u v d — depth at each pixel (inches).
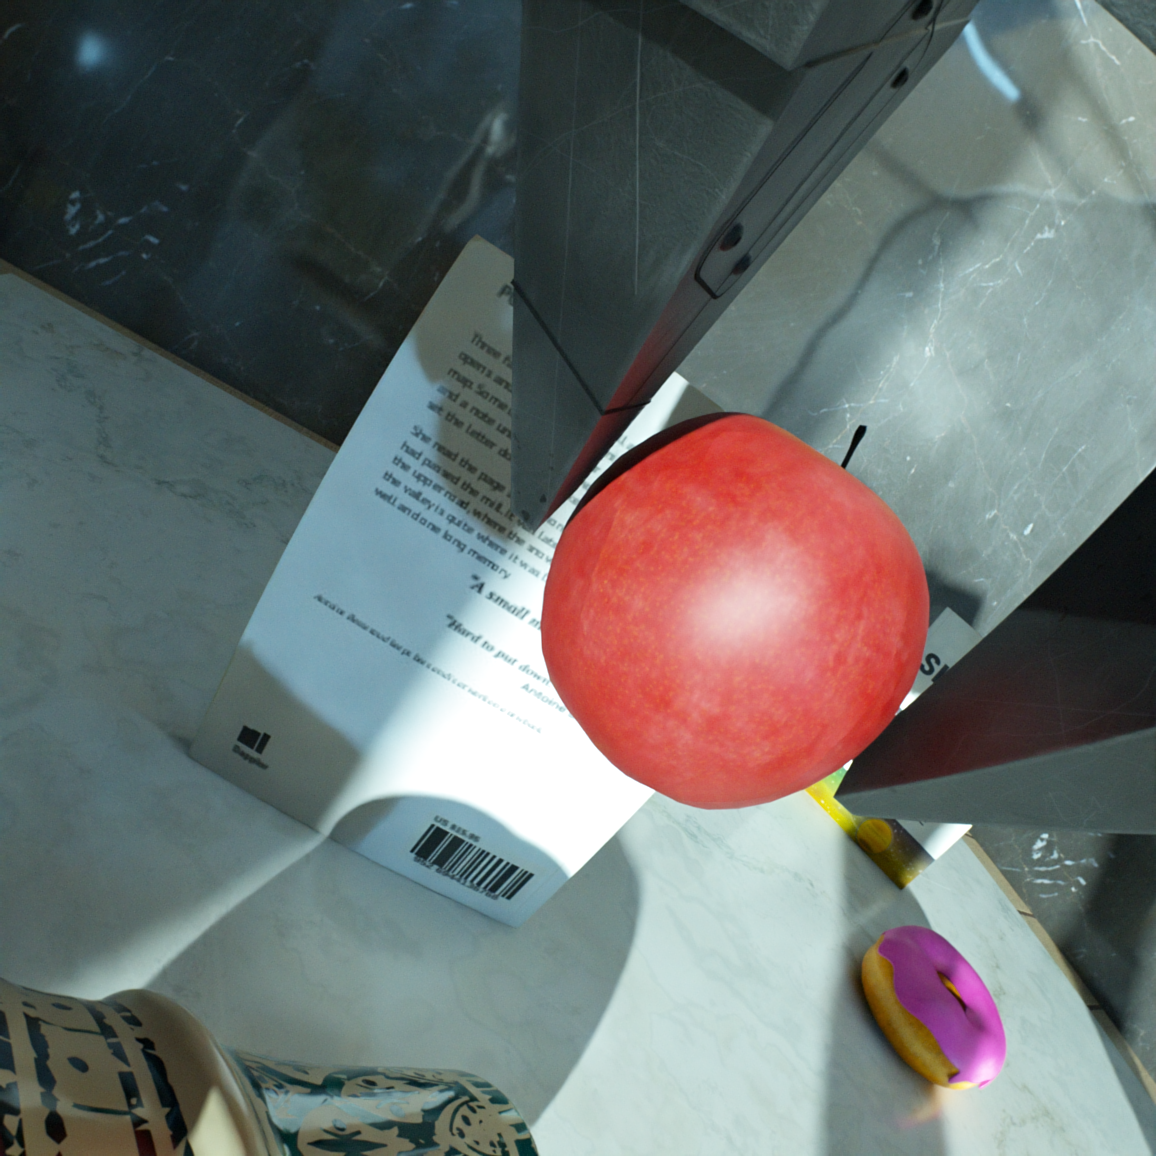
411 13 14.54
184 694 8.41
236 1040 5.20
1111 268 21.46
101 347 14.88
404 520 6.56
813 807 19.47
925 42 2.22
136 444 12.53
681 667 3.27
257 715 7.40
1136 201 20.15
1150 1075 16.98
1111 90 17.80
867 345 21.54
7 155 13.68
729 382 21.39
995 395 23.35
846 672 3.19
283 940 6.46
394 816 7.94
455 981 7.39
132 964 5.14
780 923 12.82
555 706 7.36
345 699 7.31
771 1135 7.71
